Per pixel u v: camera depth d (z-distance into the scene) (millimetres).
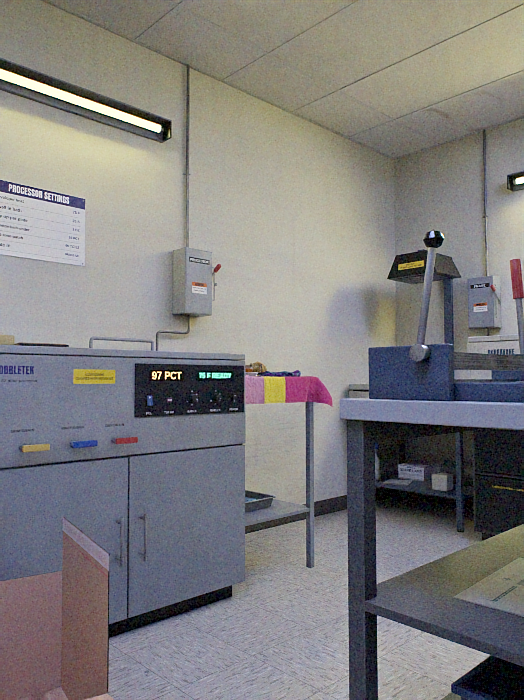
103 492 2058
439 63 3347
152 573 2184
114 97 3035
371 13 2889
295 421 3886
